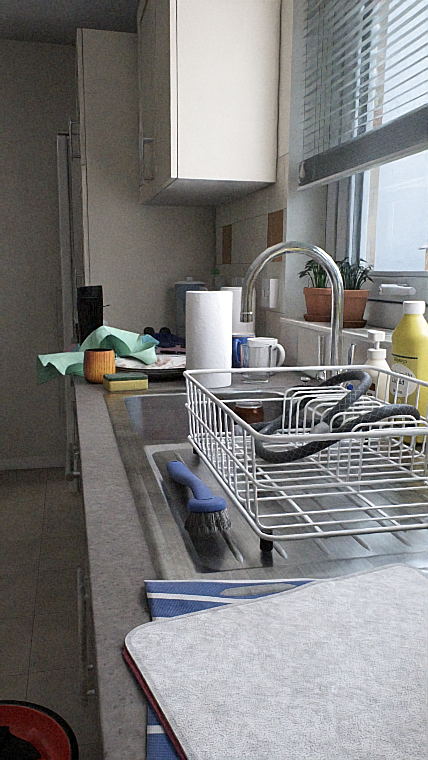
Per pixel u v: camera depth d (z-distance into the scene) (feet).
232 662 1.466
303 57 5.859
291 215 6.079
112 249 8.703
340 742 1.226
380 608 1.707
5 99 11.583
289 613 1.677
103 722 1.297
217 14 5.946
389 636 1.578
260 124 6.197
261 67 6.111
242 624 1.622
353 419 2.586
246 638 1.561
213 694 1.355
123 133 8.488
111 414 3.996
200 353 4.949
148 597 1.745
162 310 8.992
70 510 10.516
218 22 5.960
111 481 2.761
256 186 6.661
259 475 2.897
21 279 12.147
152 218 8.752
